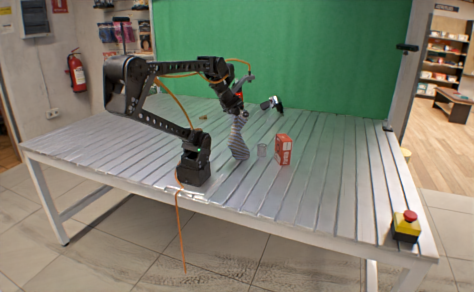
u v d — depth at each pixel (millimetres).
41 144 1250
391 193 912
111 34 2536
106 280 1380
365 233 727
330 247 762
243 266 1511
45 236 1651
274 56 1797
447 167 2666
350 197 890
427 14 1660
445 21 5173
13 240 1584
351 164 1113
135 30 2527
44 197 1397
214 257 1568
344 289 1364
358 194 906
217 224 1838
